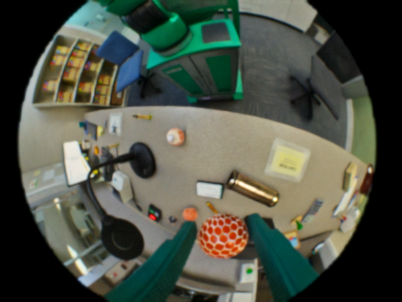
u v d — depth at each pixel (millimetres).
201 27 237
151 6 70
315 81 296
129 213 518
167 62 329
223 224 78
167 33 193
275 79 756
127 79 791
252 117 287
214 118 326
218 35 229
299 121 733
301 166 241
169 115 376
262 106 867
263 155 291
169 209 453
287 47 556
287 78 695
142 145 412
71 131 713
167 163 409
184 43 255
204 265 273
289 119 779
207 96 835
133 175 505
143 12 81
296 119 746
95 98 852
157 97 1228
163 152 407
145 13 87
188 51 276
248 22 627
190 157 372
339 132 428
